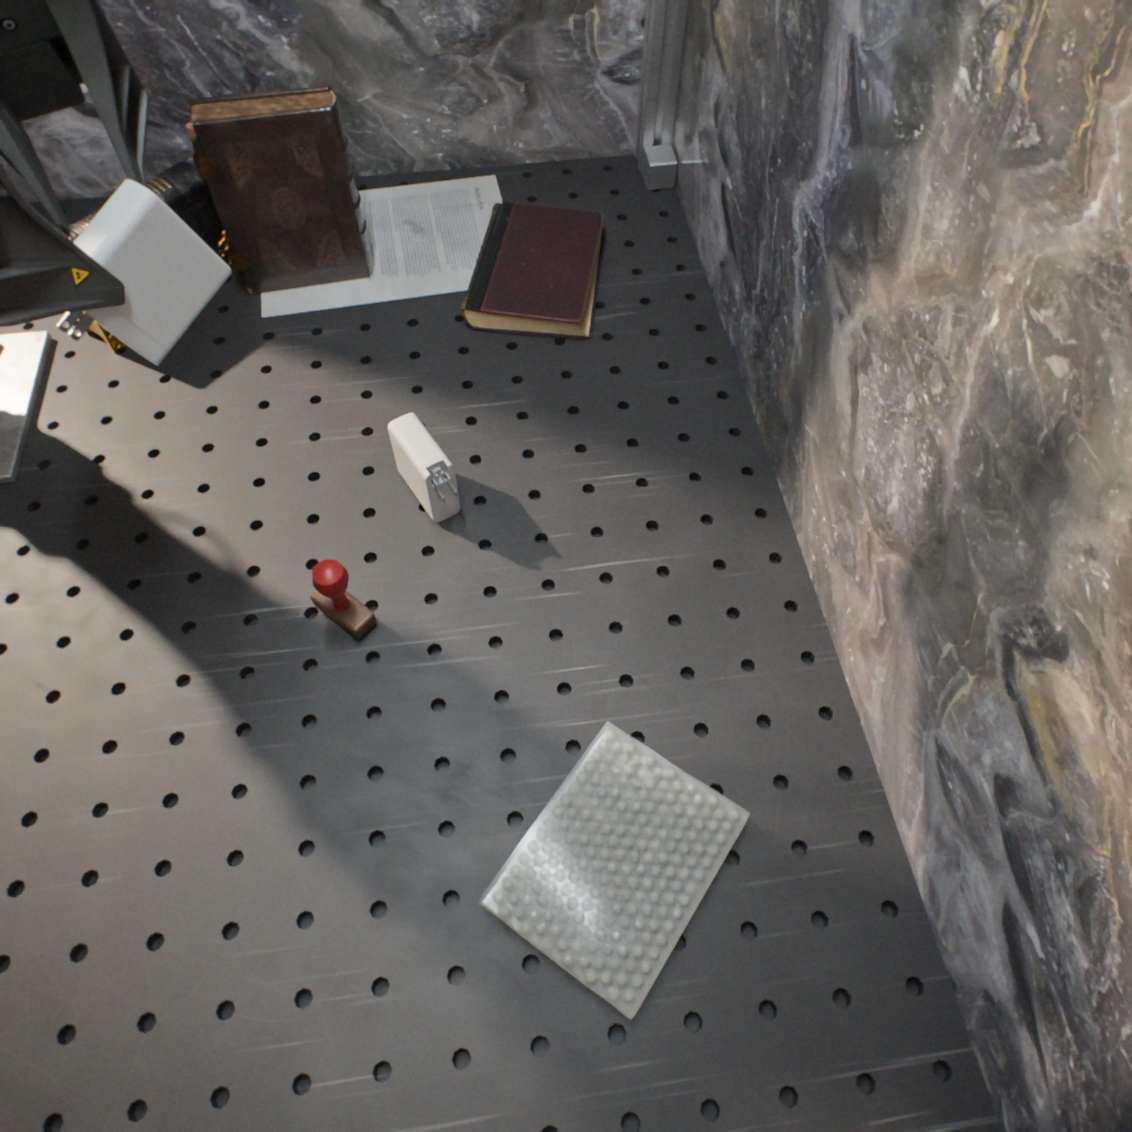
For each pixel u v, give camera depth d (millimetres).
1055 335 415
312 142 849
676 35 969
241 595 765
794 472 787
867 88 571
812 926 618
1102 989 437
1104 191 374
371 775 689
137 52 943
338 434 866
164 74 966
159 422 874
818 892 631
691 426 874
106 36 476
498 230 996
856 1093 563
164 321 506
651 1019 586
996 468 476
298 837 651
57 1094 561
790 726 700
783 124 719
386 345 935
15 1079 565
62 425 871
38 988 594
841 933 616
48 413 880
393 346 934
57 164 1033
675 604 761
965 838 556
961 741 547
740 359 907
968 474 504
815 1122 554
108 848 646
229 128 820
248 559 785
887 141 553
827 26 618
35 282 436
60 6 438
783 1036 581
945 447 526
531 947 610
